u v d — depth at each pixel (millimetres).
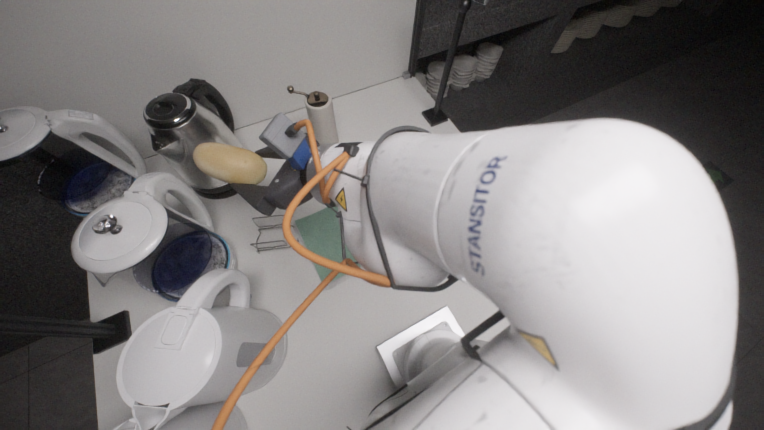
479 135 122
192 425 381
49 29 458
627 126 79
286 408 498
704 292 71
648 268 69
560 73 1657
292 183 334
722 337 77
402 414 121
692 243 69
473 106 1496
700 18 2017
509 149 95
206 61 605
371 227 198
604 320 75
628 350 77
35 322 409
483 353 130
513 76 1526
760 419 1262
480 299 602
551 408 98
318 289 252
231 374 364
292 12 607
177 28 536
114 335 526
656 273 69
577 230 72
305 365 530
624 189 69
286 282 597
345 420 495
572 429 93
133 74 562
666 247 68
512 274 86
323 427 489
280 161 736
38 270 945
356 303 585
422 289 192
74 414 1148
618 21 1839
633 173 70
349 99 852
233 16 563
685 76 2359
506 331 138
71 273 1029
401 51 829
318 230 650
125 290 574
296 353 538
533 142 89
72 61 503
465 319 582
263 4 570
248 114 758
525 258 80
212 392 346
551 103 1917
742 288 1538
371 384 521
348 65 782
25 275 935
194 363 323
